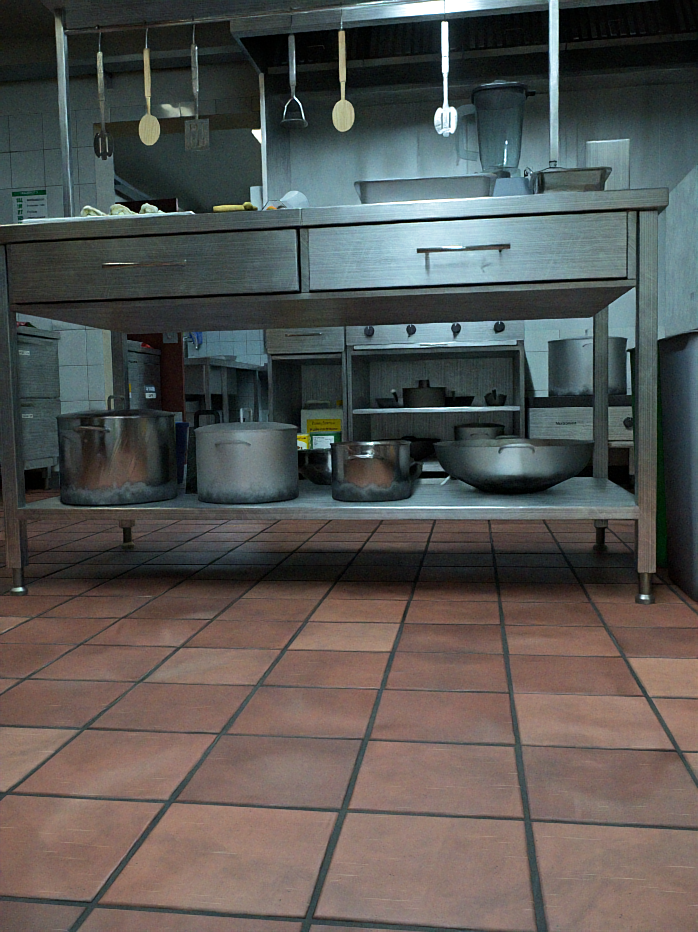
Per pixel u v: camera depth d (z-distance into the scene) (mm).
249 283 1941
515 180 2336
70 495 2133
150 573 2368
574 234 1827
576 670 1442
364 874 832
